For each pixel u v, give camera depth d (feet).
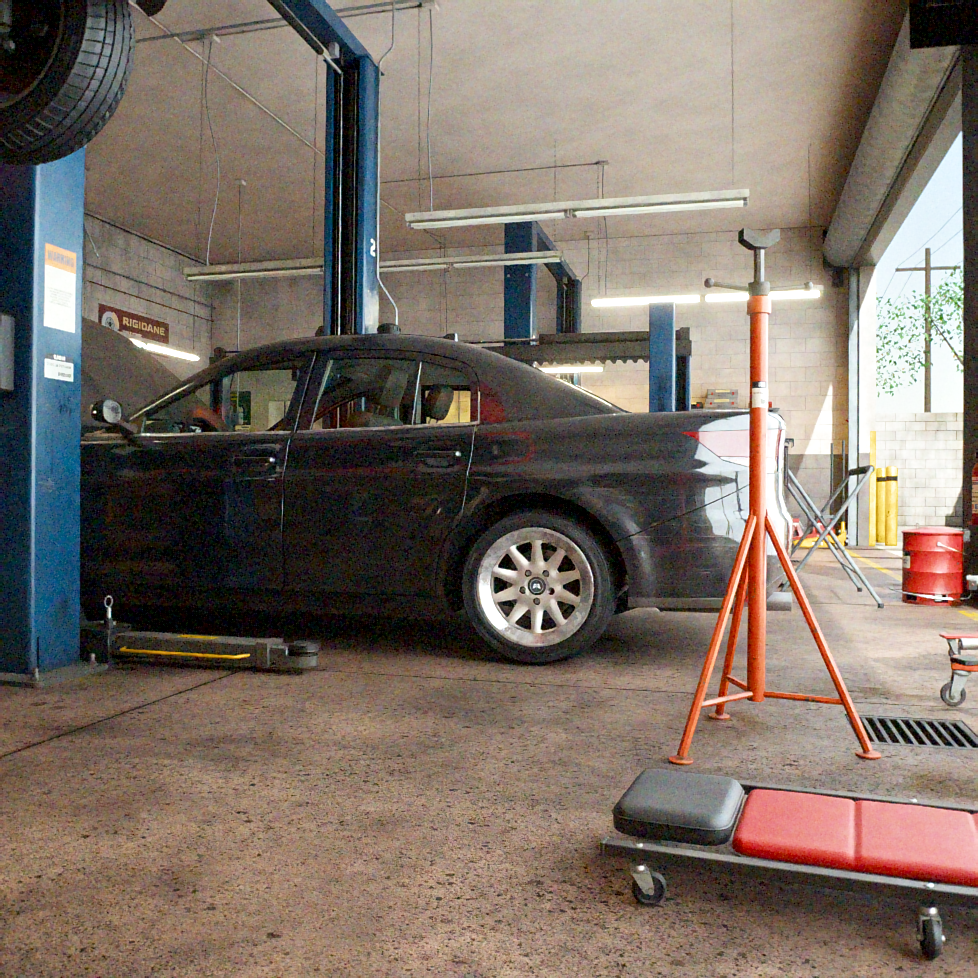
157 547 13.032
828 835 4.961
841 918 4.758
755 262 8.102
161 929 4.587
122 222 40.852
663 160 32.872
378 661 11.990
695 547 11.251
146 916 4.726
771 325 41.270
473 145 31.612
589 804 6.542
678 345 30.213
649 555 11.306
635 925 4.692
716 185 35.496
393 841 5.818
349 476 12.224
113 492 13.197
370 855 5.587
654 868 5.418
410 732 8.474
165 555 13.031
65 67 7.578
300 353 13.263
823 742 8.183
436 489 11.904
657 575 11.322
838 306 40.533
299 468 12.488
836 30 23.273
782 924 4.697
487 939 4.537
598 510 11.358
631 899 4.998
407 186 35.971
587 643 11.541
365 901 4.951
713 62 25.207
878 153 26.357
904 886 4.398
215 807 6.398
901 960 4.312
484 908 4.881
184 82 26.640
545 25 23.290
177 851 5.600
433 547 11.864
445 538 11.909
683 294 31.980
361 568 12.269
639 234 42.472
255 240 43.890
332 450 12.420
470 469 11.794
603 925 4.692
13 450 10.604
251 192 36.731
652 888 4.878
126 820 6.111
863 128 29.620
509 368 12.389
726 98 27.544
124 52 7.929
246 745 7.976
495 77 26.319
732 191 19.981
